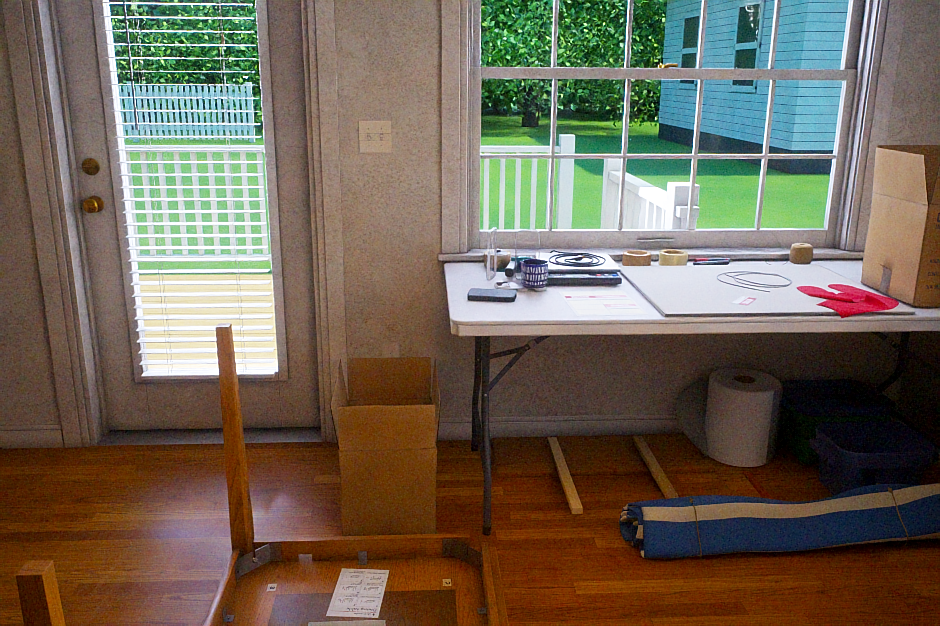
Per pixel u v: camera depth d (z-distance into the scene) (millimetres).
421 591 2272
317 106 2875
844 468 2746
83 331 3084
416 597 2246
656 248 3157
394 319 3118
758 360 3248
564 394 3242
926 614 2223
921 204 2421
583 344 3188
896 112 3004
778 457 3131
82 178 3022
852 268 2981
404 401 2868
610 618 2198
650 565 2437
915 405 3216
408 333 3136
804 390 3158
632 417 3278
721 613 2221
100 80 2931
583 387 3239
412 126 2922
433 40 2845
